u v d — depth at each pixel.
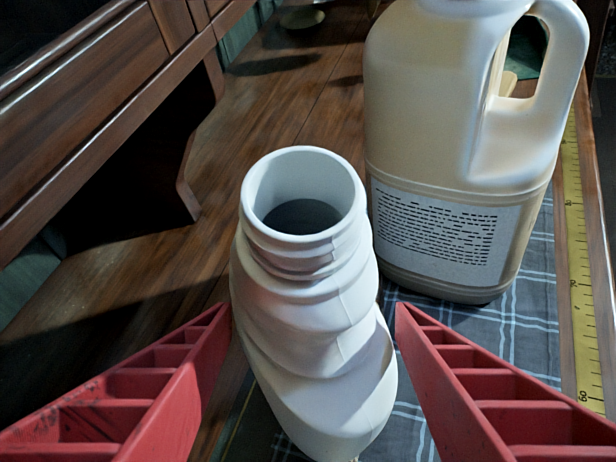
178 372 0.089
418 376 0.109
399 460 0.299
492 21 0.212
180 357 0.103
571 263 0.384
